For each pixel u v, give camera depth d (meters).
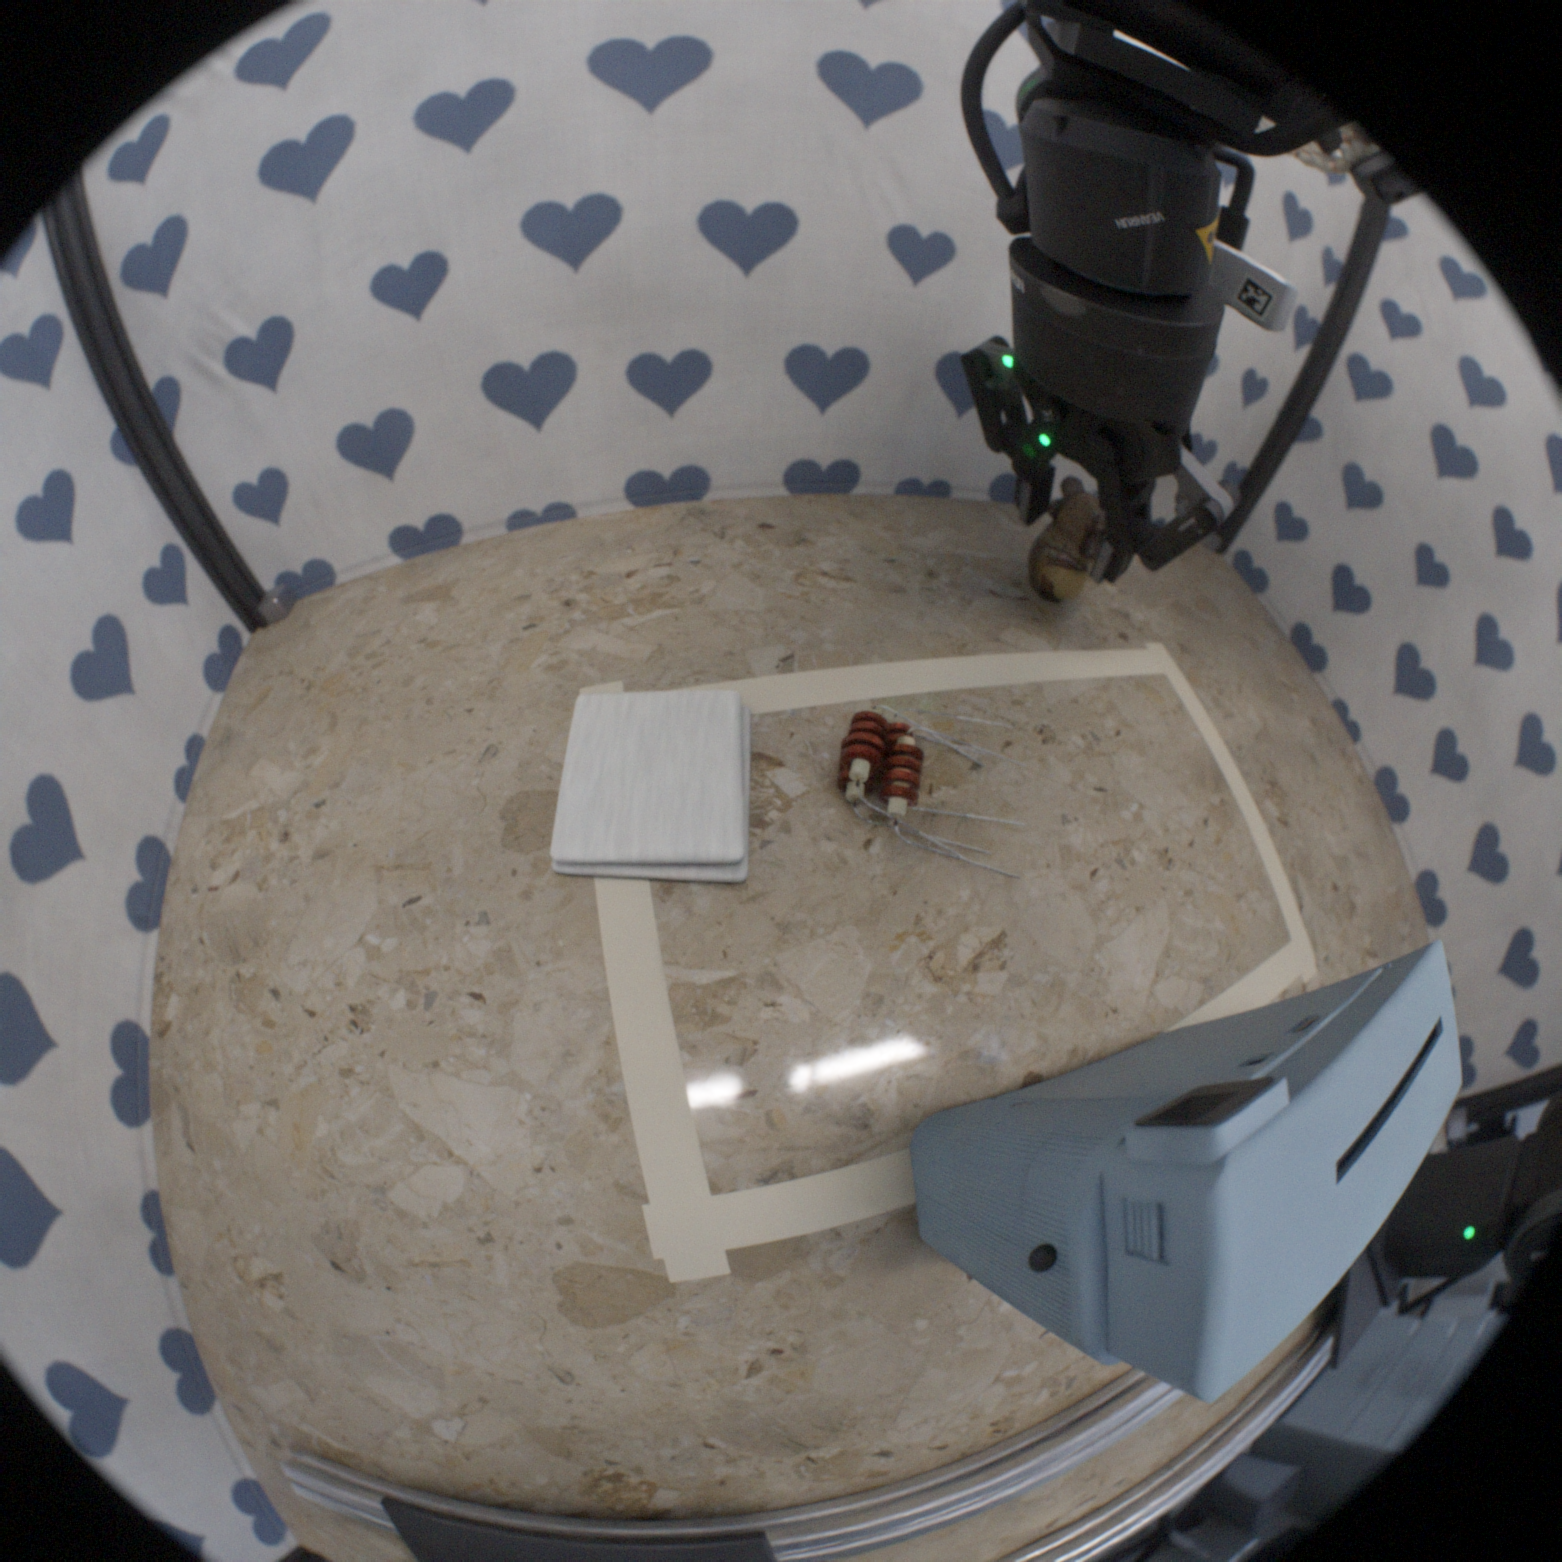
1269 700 0.242
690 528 0.272
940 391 0.233
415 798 0.188
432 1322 0.098
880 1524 0.051
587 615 0.236
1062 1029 0.153
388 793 0.189
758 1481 0.074
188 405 0.111
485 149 0.077
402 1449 0.062
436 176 0.080
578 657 0.223
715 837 0.169
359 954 0.158
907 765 0.170
